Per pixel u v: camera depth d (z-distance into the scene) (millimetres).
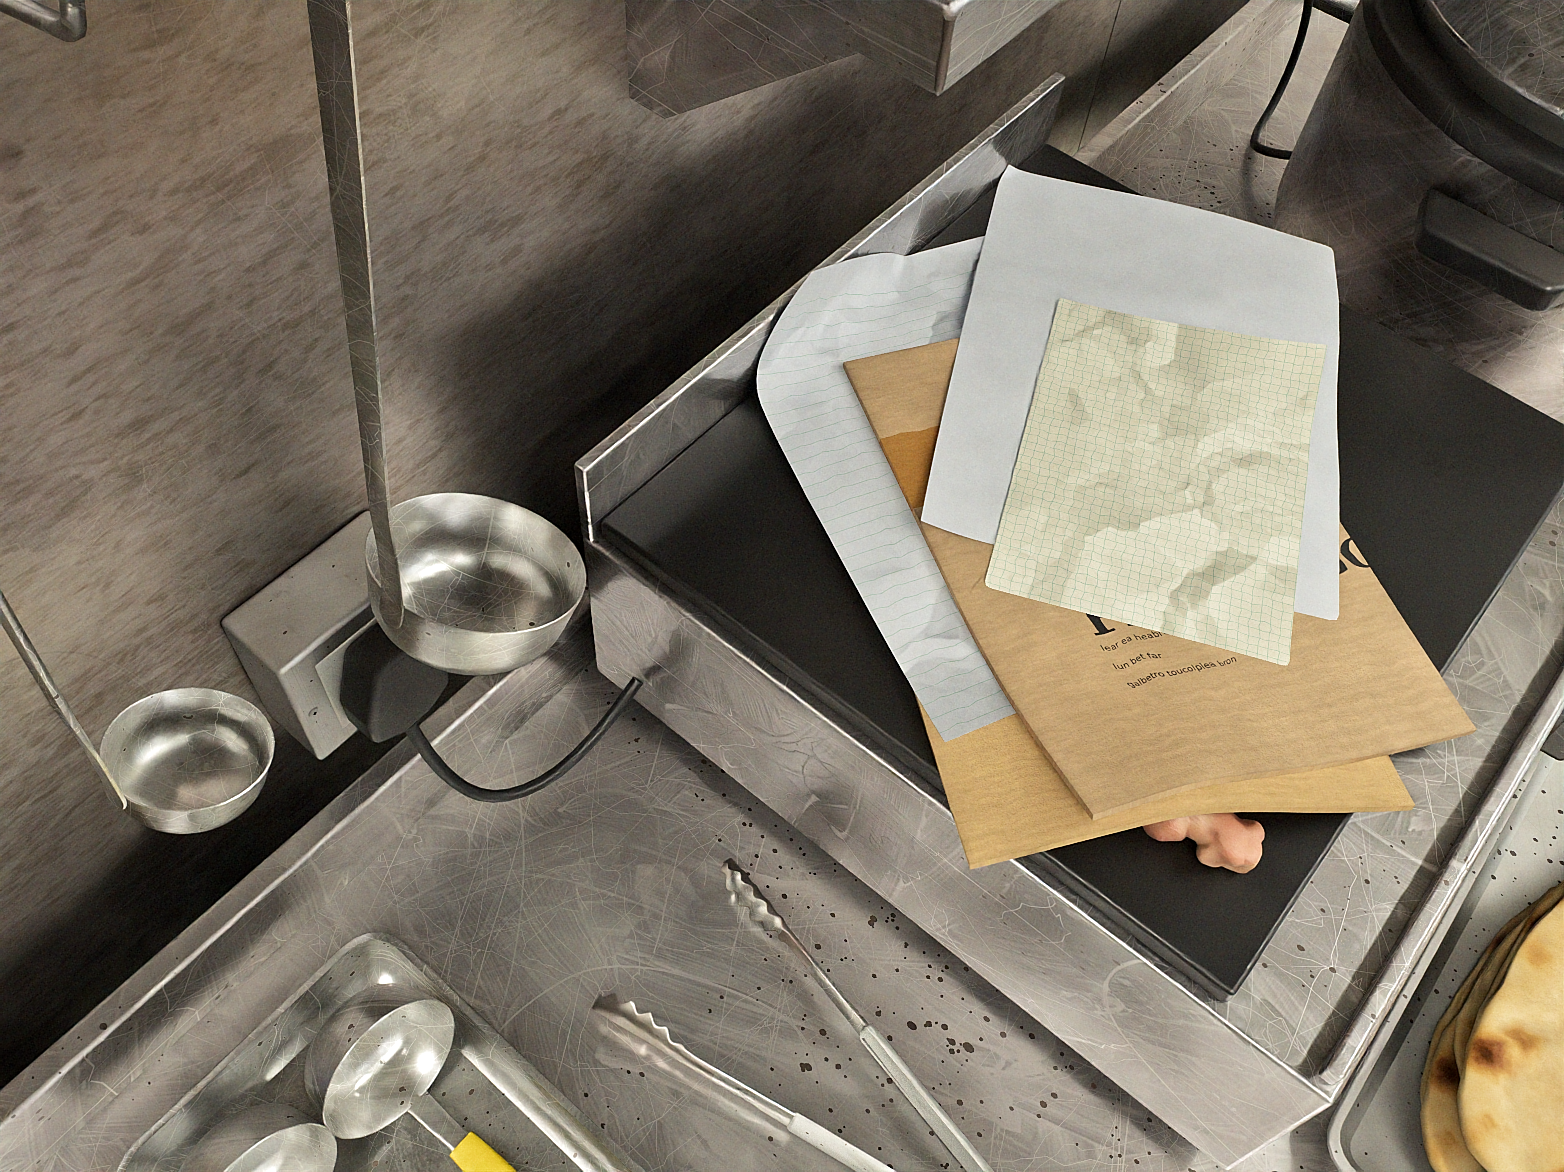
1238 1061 593
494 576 640
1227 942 585
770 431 730
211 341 514
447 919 747
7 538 492
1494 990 703
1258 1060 580
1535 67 790
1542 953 701
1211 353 765
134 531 539
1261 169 1137
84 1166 669
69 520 510
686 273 757
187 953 670
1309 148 972
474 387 662
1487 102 816
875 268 779
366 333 451
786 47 542
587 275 683
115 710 591
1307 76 1211
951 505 694
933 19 398
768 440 726
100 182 439
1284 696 639
